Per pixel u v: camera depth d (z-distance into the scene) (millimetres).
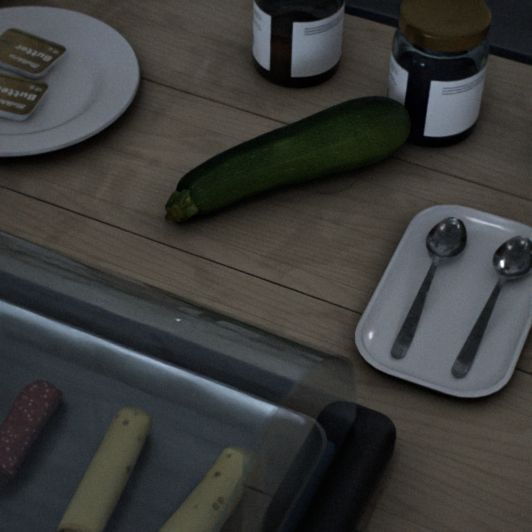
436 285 884
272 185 934
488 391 810
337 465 746
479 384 821
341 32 1029
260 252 911
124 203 945
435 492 773
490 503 768
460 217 926
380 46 1081
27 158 978
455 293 879
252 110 1021
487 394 810
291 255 909
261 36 1020
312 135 931
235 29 1095
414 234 913
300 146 928
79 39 1060
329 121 935
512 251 902
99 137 996
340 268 901
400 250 897
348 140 934
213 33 1091
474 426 807
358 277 895
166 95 1032
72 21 1072
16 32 1054
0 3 1118
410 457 790
